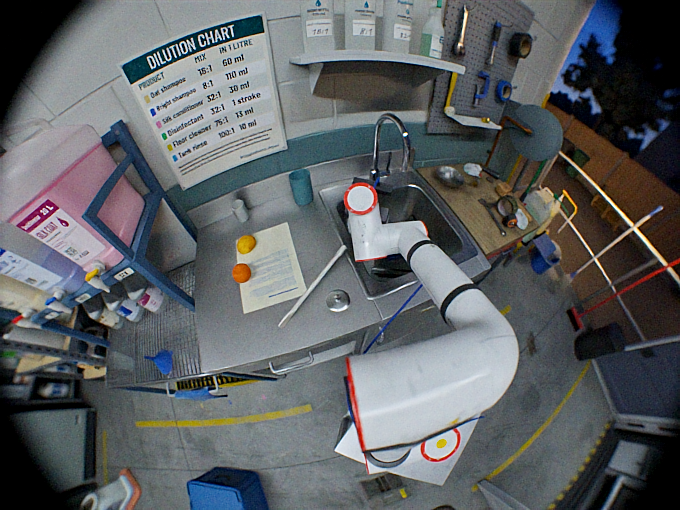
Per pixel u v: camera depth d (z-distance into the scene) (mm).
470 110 715
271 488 774
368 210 500
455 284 312
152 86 266
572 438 697
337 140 740
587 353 963
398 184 880
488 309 250
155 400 999
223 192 722
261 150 647
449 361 176
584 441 643
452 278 325
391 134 786
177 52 235
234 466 836
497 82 572
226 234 756
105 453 585
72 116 174
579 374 990
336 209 800
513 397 1053
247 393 1173
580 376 976
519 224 789
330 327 578
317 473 877
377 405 154
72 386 724
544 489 540
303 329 574
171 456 762
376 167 789
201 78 333
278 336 562
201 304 603
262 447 960
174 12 158
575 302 1347
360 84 556
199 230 776
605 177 3088
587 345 980
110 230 276
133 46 165
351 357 214
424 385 162
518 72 529
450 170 953
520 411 973
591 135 3036
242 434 996
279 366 1131
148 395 1006
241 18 239
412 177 911
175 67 264
